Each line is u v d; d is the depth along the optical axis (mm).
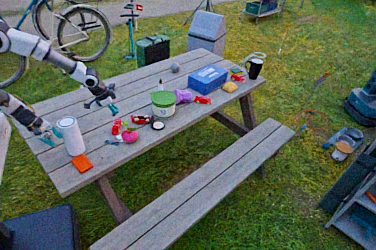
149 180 1946
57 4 5194
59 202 1760
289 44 4383
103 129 1307
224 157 1620
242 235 1664
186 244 1602
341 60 4045
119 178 1957
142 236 1190
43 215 1425
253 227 1724
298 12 6097
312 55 4102
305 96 3101
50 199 1773
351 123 2729
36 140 1212
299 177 2091
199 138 2374
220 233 1675
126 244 1154
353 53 4322
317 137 2507
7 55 3359
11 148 2092
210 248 1586
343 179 1634
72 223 1404
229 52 3948
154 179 1972
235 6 6099
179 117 1431
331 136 2541
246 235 1676
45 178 1900
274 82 3313
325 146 2360
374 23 5843
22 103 893
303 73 3571
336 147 2224
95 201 1778
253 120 1880
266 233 1697
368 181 1470
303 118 2743
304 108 2881
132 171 2014
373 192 1513
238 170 1545
